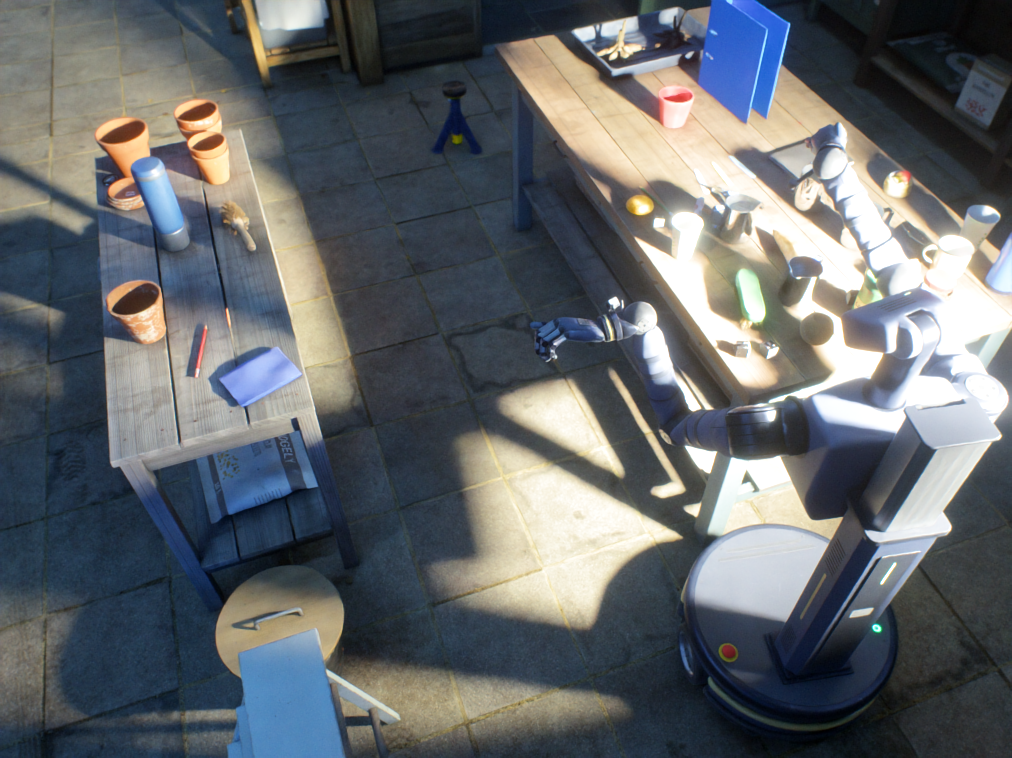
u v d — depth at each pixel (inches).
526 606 96.07
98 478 108.61
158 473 108.91
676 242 86.83
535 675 90.72
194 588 98.04
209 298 85.25
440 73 177.15
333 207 146.54
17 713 88.63
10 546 102.05
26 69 180.32
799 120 106.22
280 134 162.23
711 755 85.05
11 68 180.69
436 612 95.68
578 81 113.25
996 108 145.20
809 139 81.03
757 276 86.59
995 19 162.95
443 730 87.02
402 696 89.37
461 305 129.53
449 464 109.52
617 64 116.03
